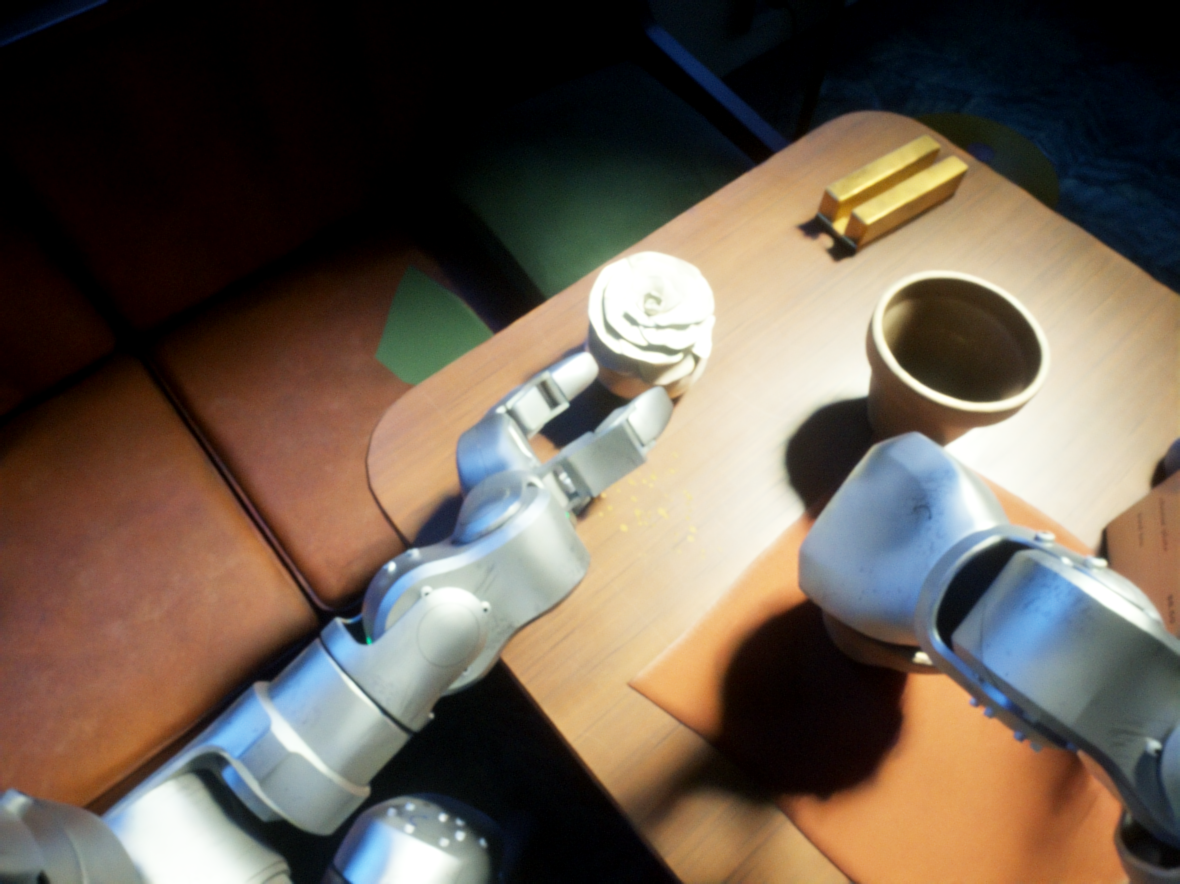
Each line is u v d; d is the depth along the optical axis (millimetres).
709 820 466
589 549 549
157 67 789
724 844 460
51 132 764
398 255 1061
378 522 875
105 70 772
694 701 499
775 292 662
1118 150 1842
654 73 1161
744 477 577
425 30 953
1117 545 539
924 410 504
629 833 1128
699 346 563
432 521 557
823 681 506
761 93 1843
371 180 1032
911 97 1921
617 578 539
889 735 490
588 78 1074
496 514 350
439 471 577
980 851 458
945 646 275
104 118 791
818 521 362
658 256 571
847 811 468
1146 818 234
